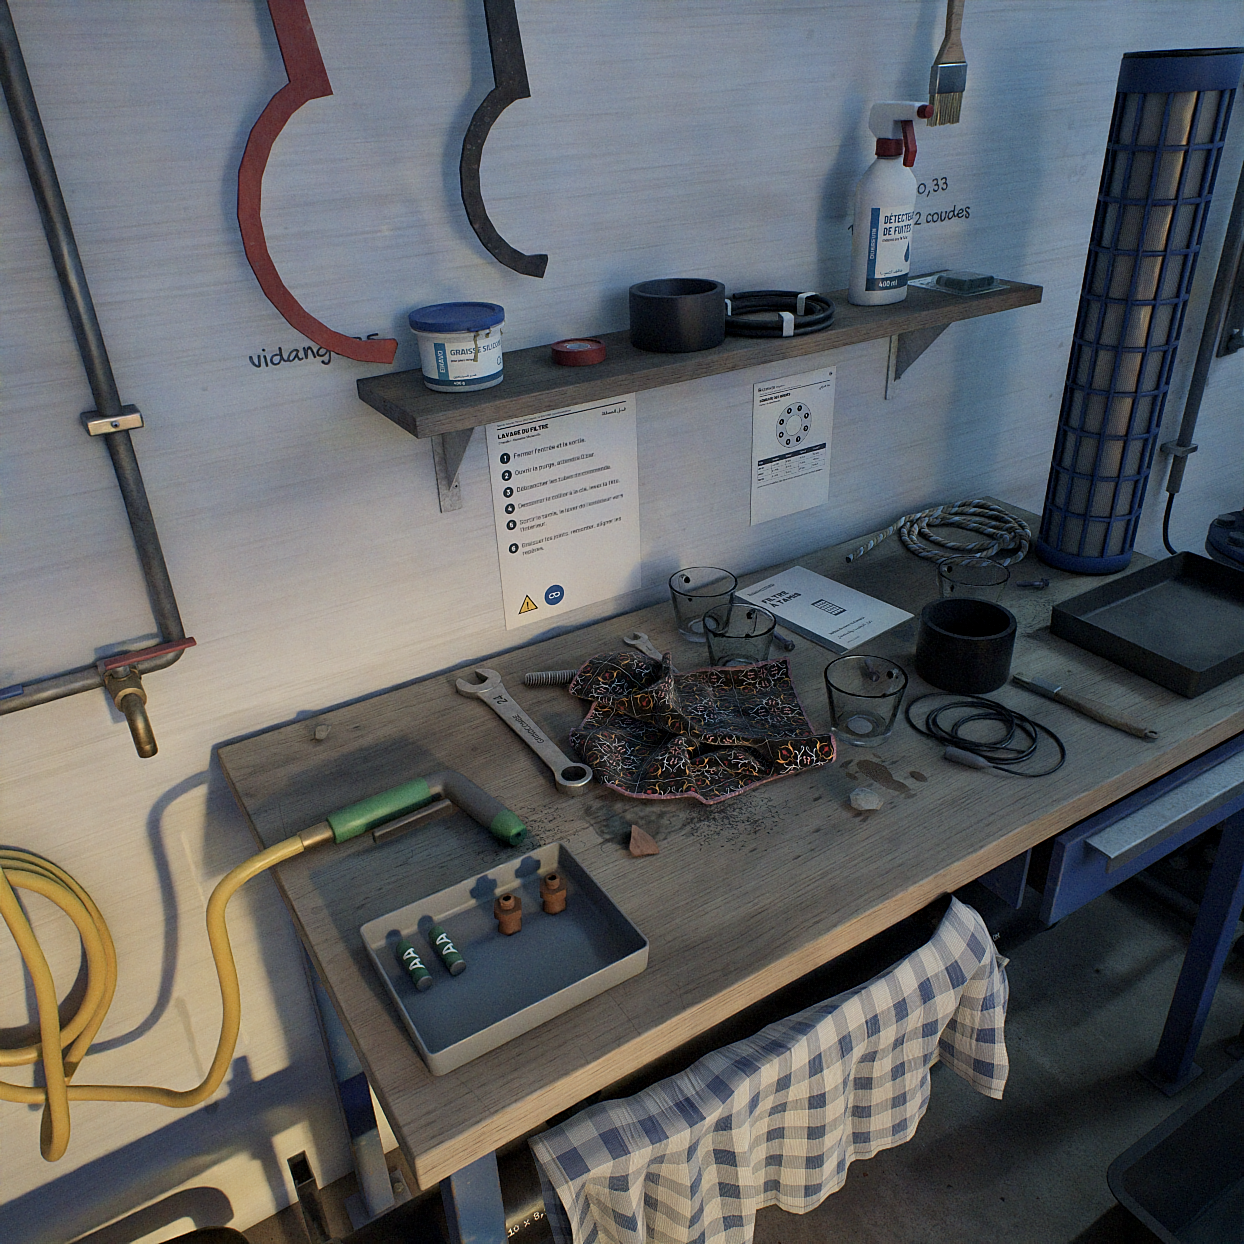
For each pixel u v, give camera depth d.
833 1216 1.526
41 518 1.020
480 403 1.035
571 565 1.379
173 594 1.090
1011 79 1.454
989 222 1.540
